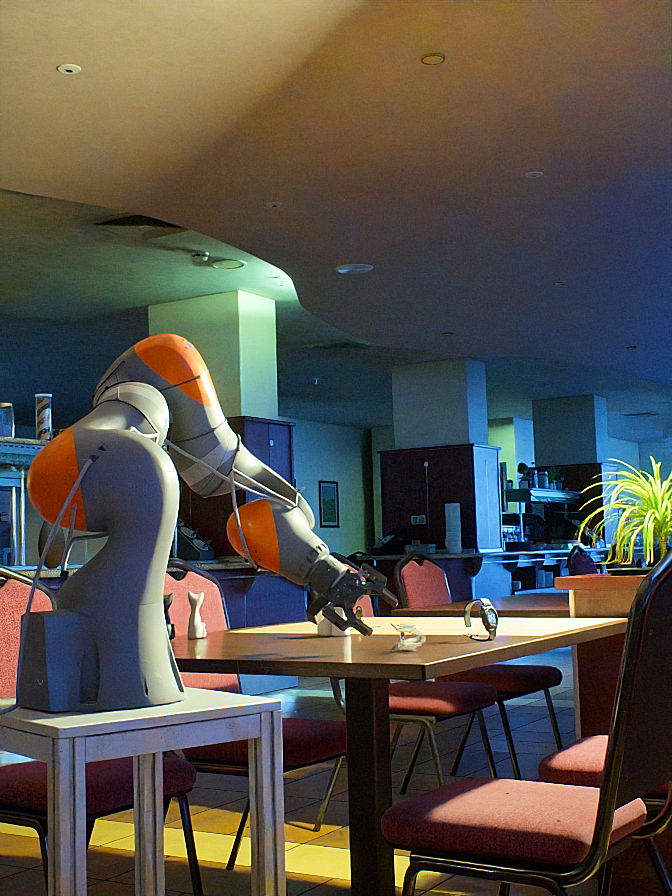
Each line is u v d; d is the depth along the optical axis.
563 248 6.522
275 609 8.082
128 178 5.089
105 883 3.450
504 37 3.796
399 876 3.428
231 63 3.932
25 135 4.538
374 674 2.066
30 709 1.846
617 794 1.940
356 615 2.925
